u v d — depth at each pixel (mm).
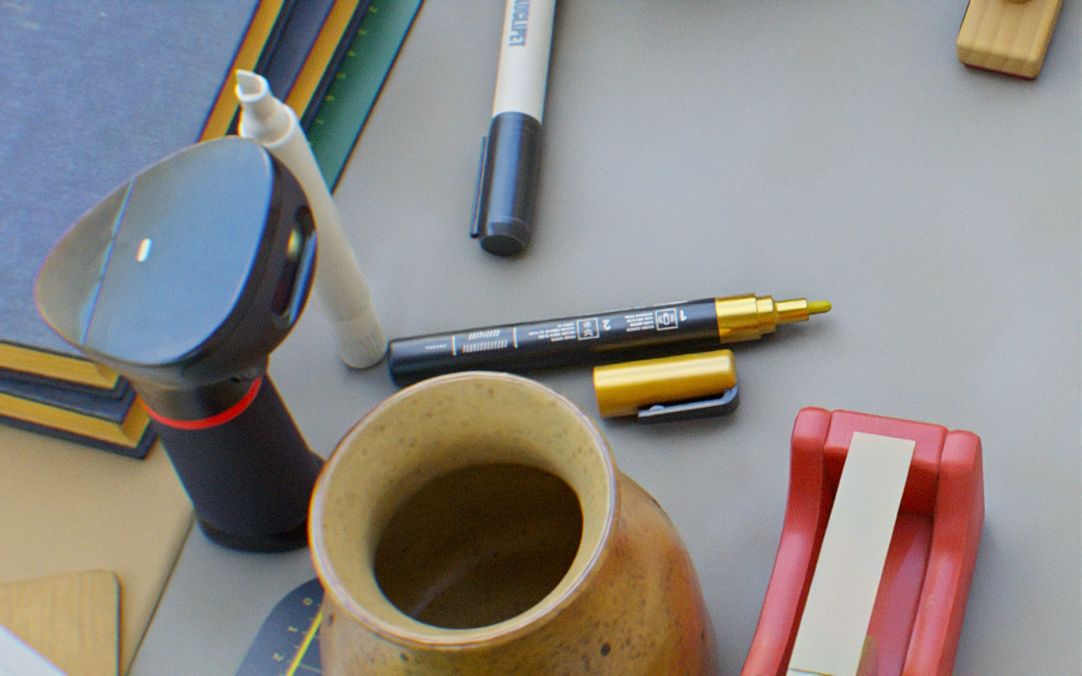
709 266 941
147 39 925
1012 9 971
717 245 946
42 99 912
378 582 849
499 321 934
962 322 926
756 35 991
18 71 918
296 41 958
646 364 904
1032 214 947
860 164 960
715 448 905
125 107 911
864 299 932
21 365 887
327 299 885
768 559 884
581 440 765
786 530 853
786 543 851
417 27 999
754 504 894
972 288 933
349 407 919
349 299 888
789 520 853
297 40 959
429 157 969
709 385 901
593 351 913
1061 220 945
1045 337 922
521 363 913
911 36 988
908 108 972
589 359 916
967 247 941
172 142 904
